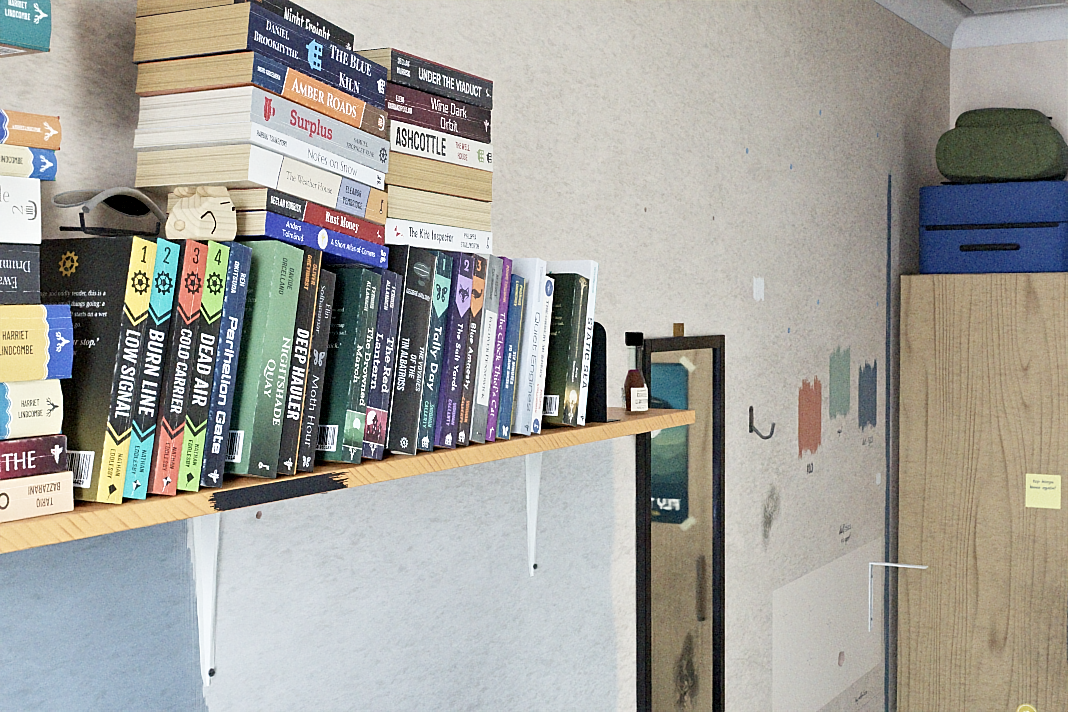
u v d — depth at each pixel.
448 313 1.481
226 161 1.229
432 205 1.486
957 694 3.470
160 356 1.122
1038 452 3.359
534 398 1.641
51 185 1.237
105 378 1.082
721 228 2.556
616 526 2.207
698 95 2.457
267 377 1.227
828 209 3.078
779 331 2.825
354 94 1.341
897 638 3.607
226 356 1.182
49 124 1.034
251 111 1.220
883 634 3.497
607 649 2.187
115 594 1.309
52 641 1.246
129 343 1.090
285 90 1.251
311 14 1.347
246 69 1.216
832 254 3.107
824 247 3.059
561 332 1.722
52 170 1.035
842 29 3.143
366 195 1.359
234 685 1.452
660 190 2.328
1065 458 3.331
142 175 1.276
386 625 1.681
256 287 1.238
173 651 1.375
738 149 2.621
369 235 1.371
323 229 1.302
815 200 3.002
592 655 2.143
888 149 3.469
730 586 2.621
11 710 1.209
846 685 3.243
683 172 2.407
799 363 2.931
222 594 1.434
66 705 1.261
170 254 1.130
